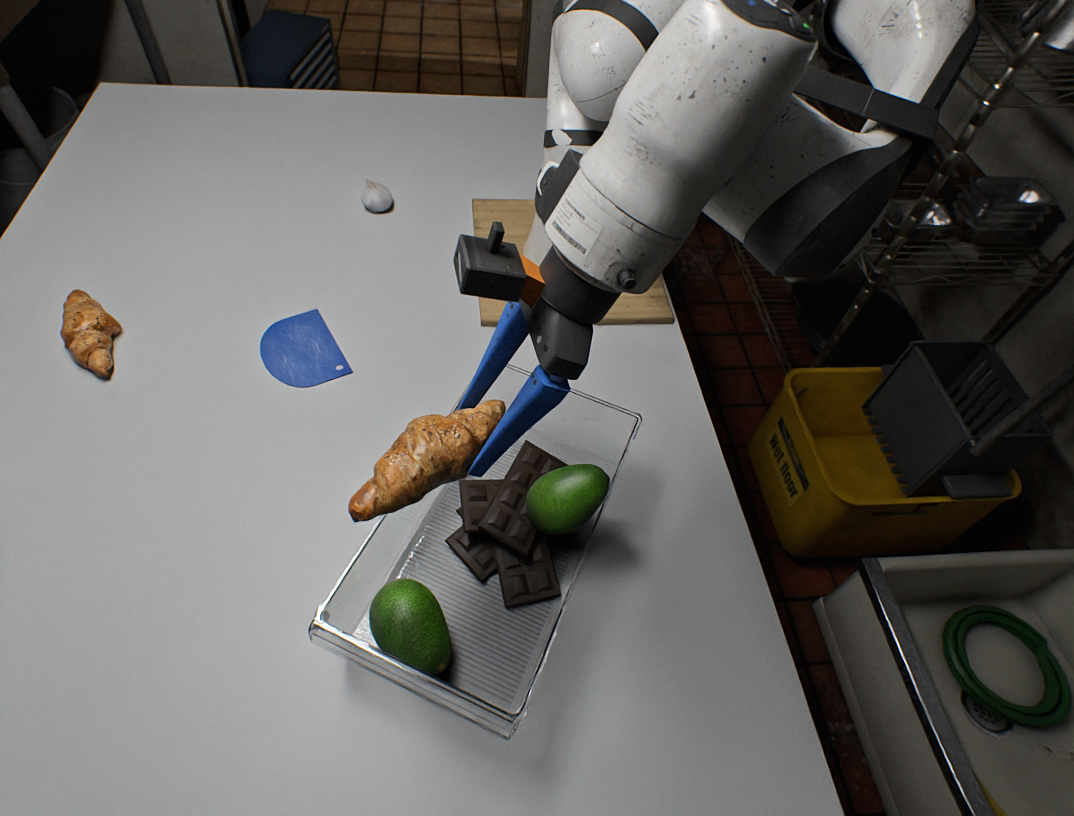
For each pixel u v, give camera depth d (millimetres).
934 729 1191
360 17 3405
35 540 701
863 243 434
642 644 689
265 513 744
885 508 1408
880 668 1339
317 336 915
